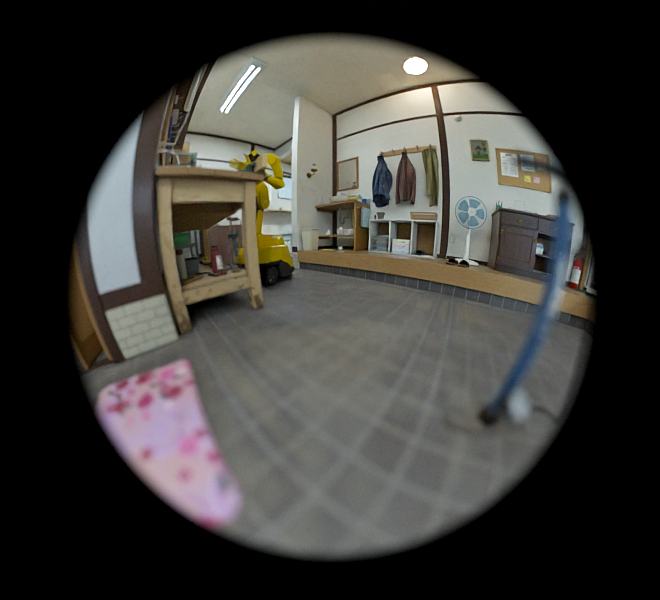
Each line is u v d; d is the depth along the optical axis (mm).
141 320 504
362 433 339
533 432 194
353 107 1865
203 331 767
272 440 313
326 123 2121
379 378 522
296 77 1190
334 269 2111
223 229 2708
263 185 1440
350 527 138
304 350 675
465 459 221
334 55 840
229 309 1057
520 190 1032
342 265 1993
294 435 333
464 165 1365
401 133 1667
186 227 1308
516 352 525
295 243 2422
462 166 1386
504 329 729
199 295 785
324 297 1293
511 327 738
